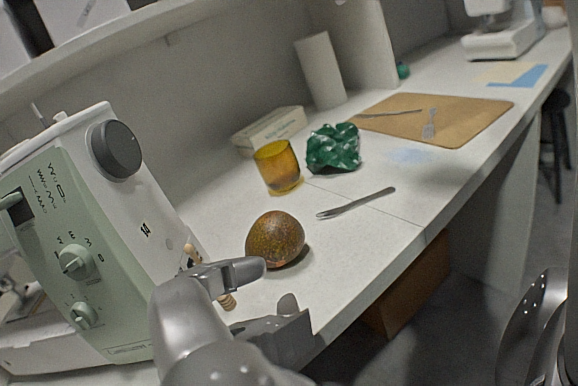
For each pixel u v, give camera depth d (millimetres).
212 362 100
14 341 311
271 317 176
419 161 488
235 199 624
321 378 937
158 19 516
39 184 235
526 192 679
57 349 308
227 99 880
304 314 175
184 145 845
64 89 634
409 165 489
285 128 808
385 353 930
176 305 146
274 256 359
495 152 438
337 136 637
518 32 693
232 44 842
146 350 305
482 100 583
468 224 913
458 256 1035
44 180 234
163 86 769
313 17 950
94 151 265
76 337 296
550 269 277
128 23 455
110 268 258
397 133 596
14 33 372
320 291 338
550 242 988
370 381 869
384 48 804
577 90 88
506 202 748
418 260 919
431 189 415
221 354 105
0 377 353
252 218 533
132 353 308
